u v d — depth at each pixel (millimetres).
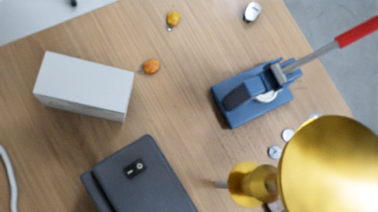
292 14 1675
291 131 512
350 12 1763
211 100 498
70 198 423
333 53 1675
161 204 350
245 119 487
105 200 348
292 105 527
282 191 200
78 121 448
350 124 223
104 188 343
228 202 467
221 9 540
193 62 506
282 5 569
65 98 387
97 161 441
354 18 1759
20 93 440
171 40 507
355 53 1705
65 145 437
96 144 446
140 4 510
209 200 462
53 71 391
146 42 497
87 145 443
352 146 219
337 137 218
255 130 503
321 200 204
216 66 514
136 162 349
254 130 502
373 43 1748
